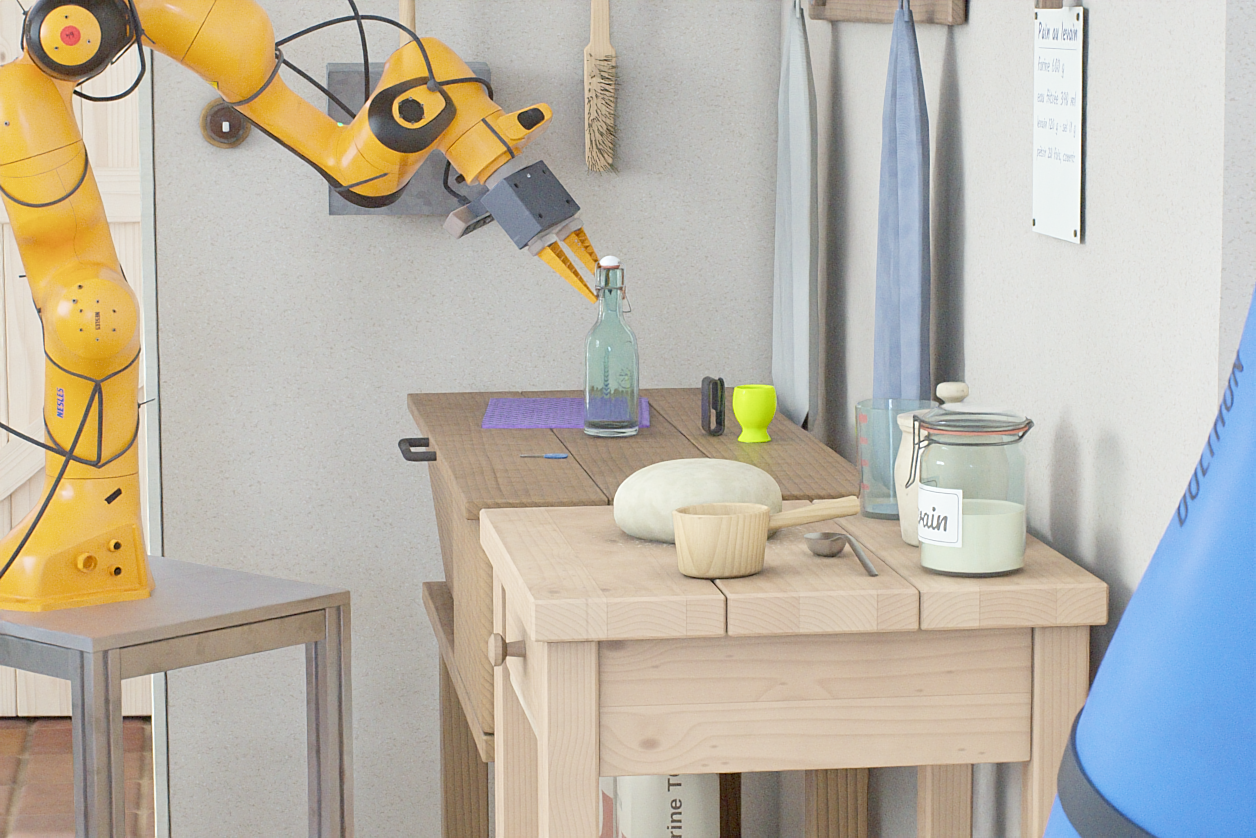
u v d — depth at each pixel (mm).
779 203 4187
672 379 4607
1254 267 2623
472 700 3511
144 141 4461
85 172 3730
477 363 4565
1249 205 2616
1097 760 1098
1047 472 3171
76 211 3727
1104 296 2958
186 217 4484
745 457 3664
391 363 4549
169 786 4587
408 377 4555
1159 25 2772
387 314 4539
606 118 4509
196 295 4500
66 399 3746
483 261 4548
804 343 4115
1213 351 2640
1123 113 2886
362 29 3833
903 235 3481
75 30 3631
